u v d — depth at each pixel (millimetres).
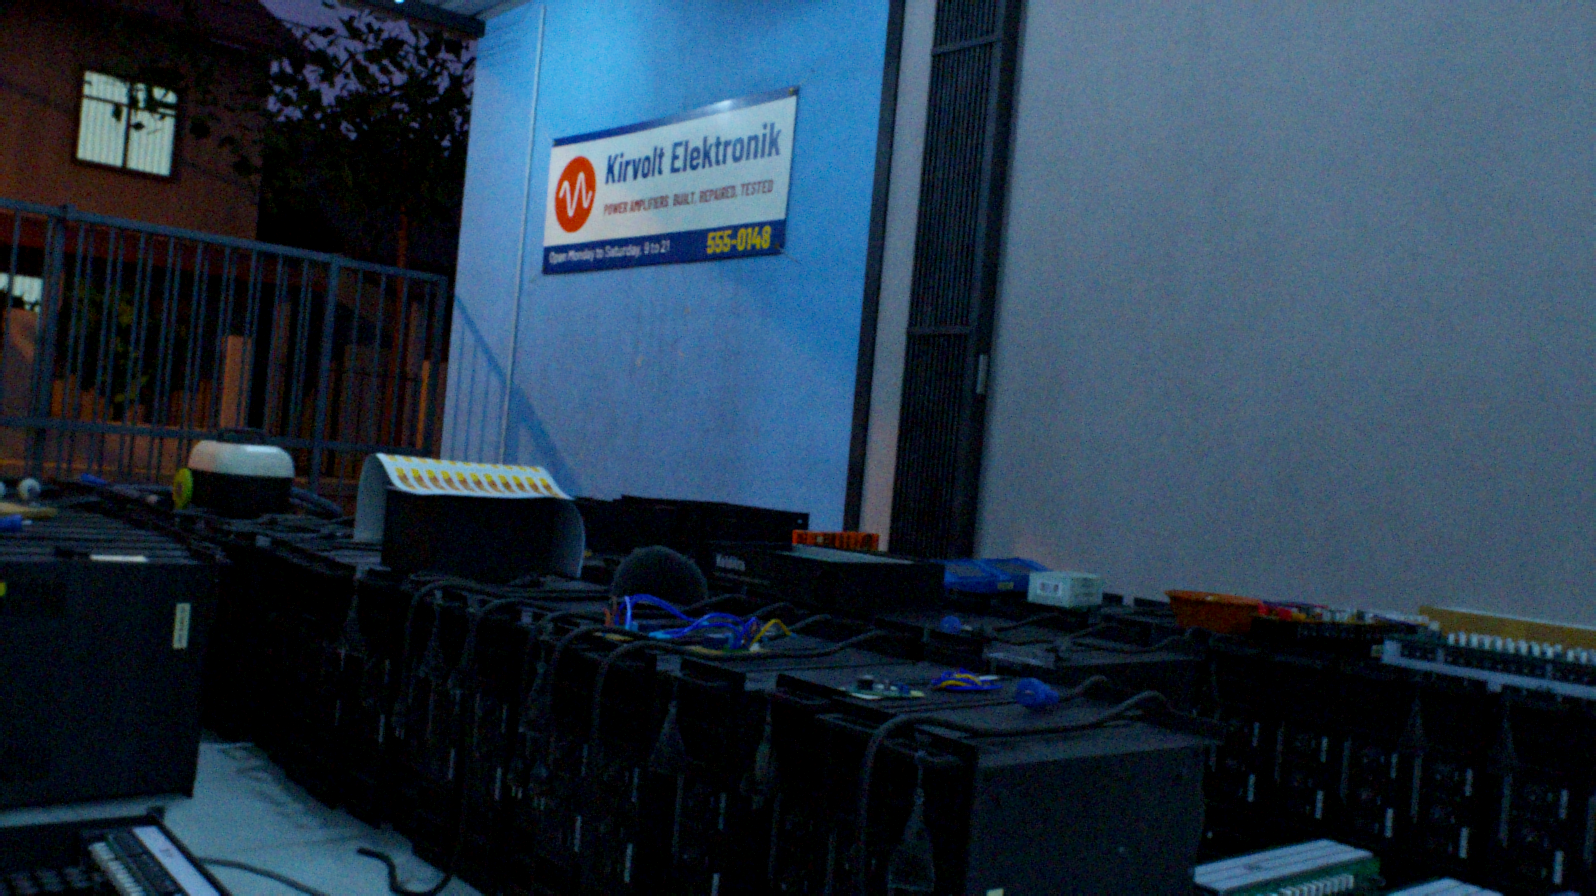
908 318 4570
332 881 2370
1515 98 3234
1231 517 3712
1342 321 3516
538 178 6639
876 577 3031
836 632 2459
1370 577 3412
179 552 2992
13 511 3302
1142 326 3971
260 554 3303
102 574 2659
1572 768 2431
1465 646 2639
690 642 2224
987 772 1519
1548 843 2451
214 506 4015
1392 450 3394
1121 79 4091
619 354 5999
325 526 4082
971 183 4402
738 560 3132
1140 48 4048
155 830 2159
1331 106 3582
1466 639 2647
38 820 2563
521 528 2907
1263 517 3641
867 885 1666
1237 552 3691
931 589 3168
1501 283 3227
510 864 2321
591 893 1940
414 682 2633
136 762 2719
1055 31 4295
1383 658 2721
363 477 2995
